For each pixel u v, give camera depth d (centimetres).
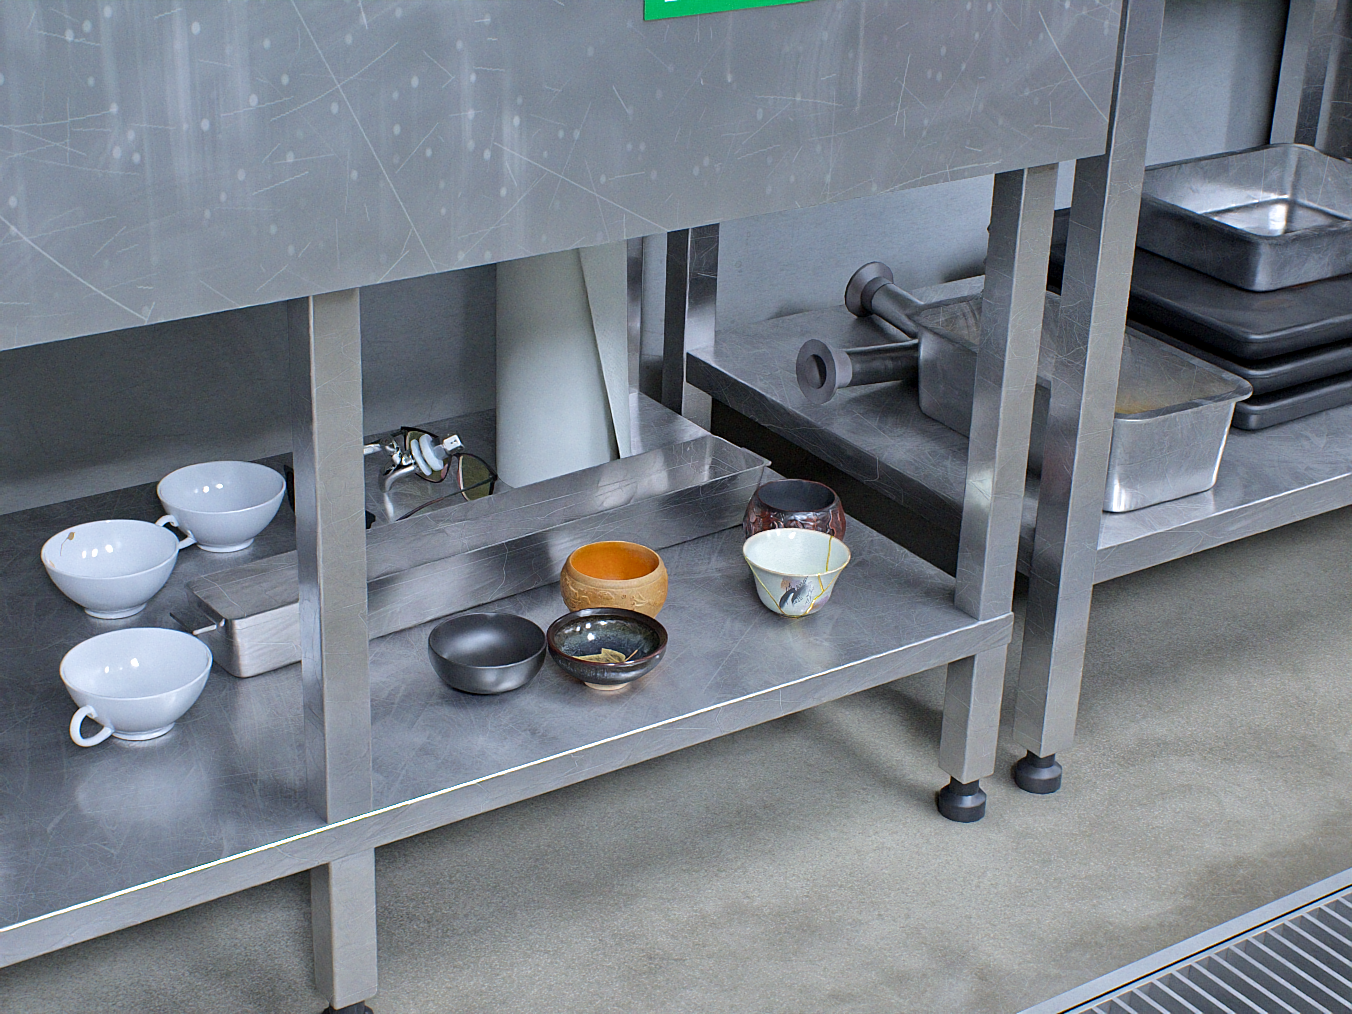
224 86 130.2
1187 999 177.9
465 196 142.1
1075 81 168.3
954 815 197.5
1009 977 177.5
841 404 222.3
